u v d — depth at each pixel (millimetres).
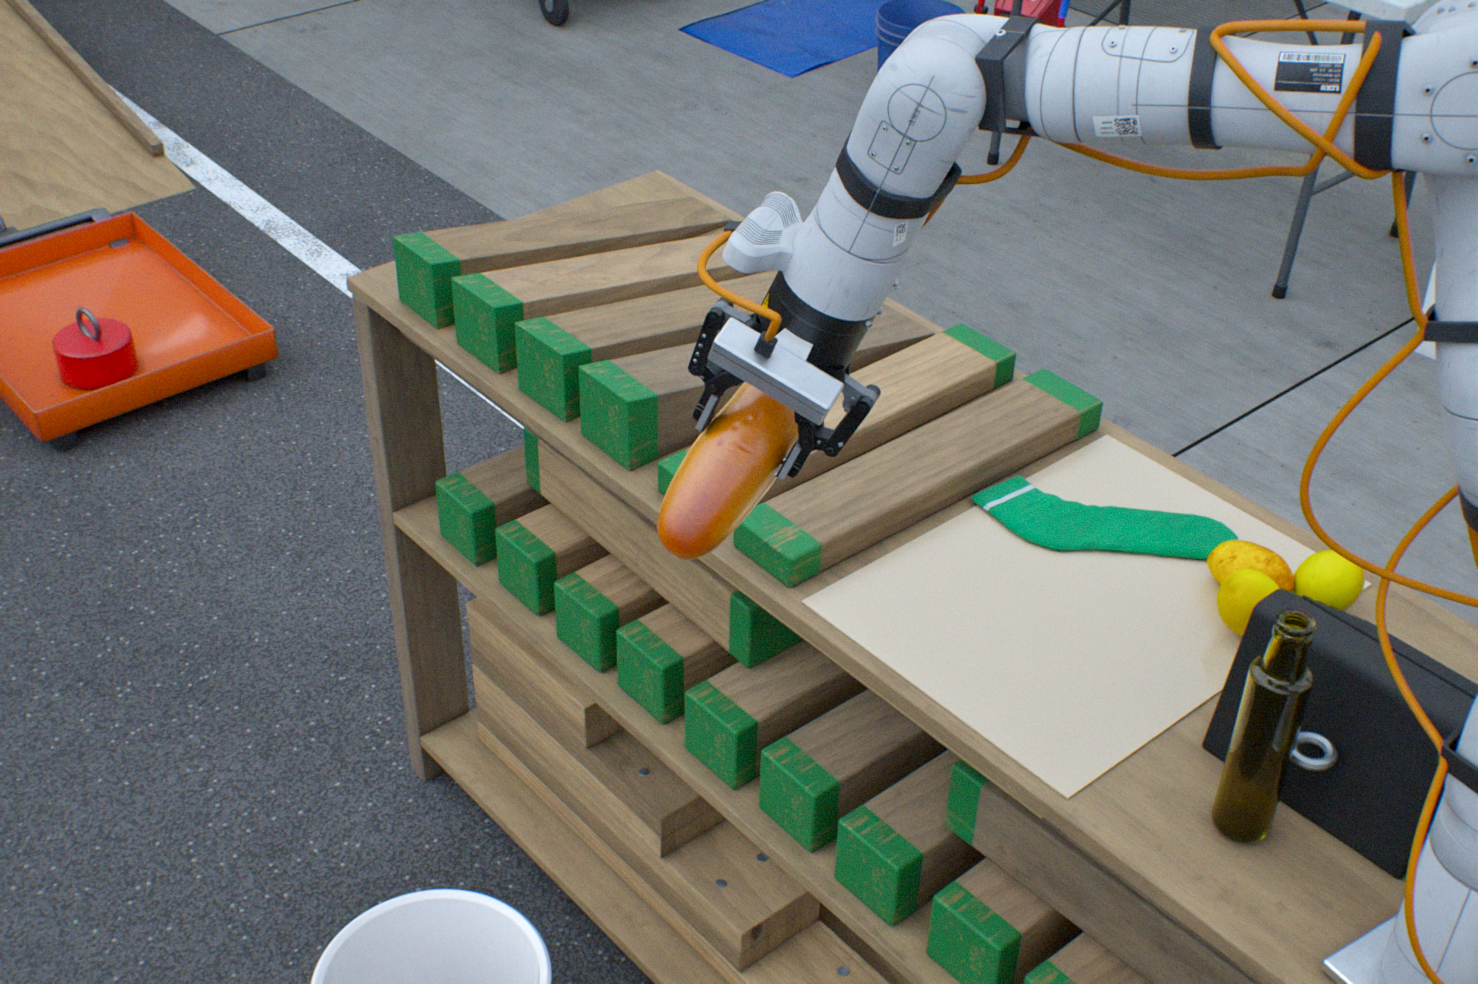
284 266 3932
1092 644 1624
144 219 4101
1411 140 960
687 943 2280
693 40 5085
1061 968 1632
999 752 1509
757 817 1898
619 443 1830
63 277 3776
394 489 2317
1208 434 3466
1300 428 3487
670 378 1848
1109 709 1553
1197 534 1753
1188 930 1445
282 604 2973
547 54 4974
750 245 1161
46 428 3264
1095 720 1541
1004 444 1827
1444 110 944
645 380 1834
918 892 1779
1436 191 1044
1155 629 1644
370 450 3352
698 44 5061
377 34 5067
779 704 1916
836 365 1224
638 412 1802
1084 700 1562
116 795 2605
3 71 4482
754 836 1885
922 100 1047
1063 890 1664
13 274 3775
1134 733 1529
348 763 2670
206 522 3155
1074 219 4210
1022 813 1671
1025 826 1670
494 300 1949
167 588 3001
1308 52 971
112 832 2546
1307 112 977
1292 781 1454
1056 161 4473
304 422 3424
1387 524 3232
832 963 2212
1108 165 4460
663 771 2270
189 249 3987
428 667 2524
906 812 1789
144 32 5039
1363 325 3827
